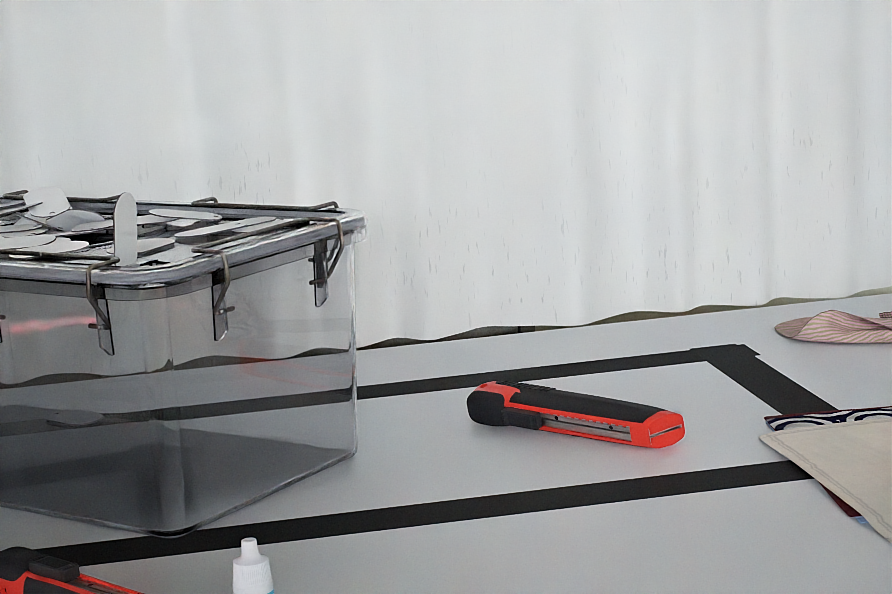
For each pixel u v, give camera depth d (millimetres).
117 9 1387
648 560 930
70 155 1405
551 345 1432
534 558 944
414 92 1441
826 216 1522
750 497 1020
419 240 1465
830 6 1486
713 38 1487
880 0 1513
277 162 1430
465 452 1149
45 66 1392
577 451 1134
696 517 992
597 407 1149
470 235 1496
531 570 927
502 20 1453
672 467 1087
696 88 1500
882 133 1537
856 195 1535
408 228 1469
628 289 1532
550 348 1421
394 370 1384
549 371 1346
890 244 1560
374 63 1448
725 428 1163
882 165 1542
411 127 1446
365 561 958
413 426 1219
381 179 1469
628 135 1503
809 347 1366
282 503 1069
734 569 908
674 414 1123
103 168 1399
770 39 1501
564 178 1472
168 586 940
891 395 1214
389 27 1438
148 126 1414
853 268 1543
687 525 980
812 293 1540
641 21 1478
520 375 1340
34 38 1389
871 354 1331
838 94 1502
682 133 1492
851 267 1539
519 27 1452
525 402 1180
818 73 1496
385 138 1462
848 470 1043
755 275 1522
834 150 1511
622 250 1522
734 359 1343
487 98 1473
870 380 1257
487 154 1484
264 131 1420
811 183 1518
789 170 1525
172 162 1435
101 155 1397
